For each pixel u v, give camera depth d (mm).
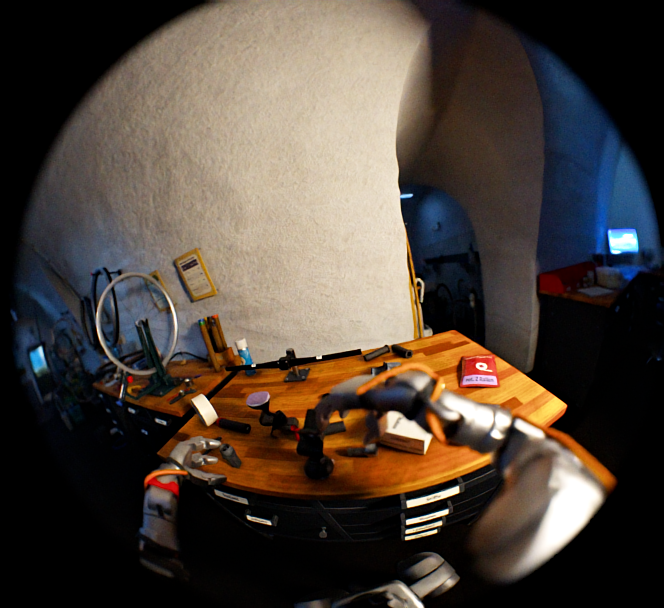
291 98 546
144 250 917
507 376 425
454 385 494
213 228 929
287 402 611
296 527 362
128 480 457
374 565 289
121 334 1346
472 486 285
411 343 885
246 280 1115
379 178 841
